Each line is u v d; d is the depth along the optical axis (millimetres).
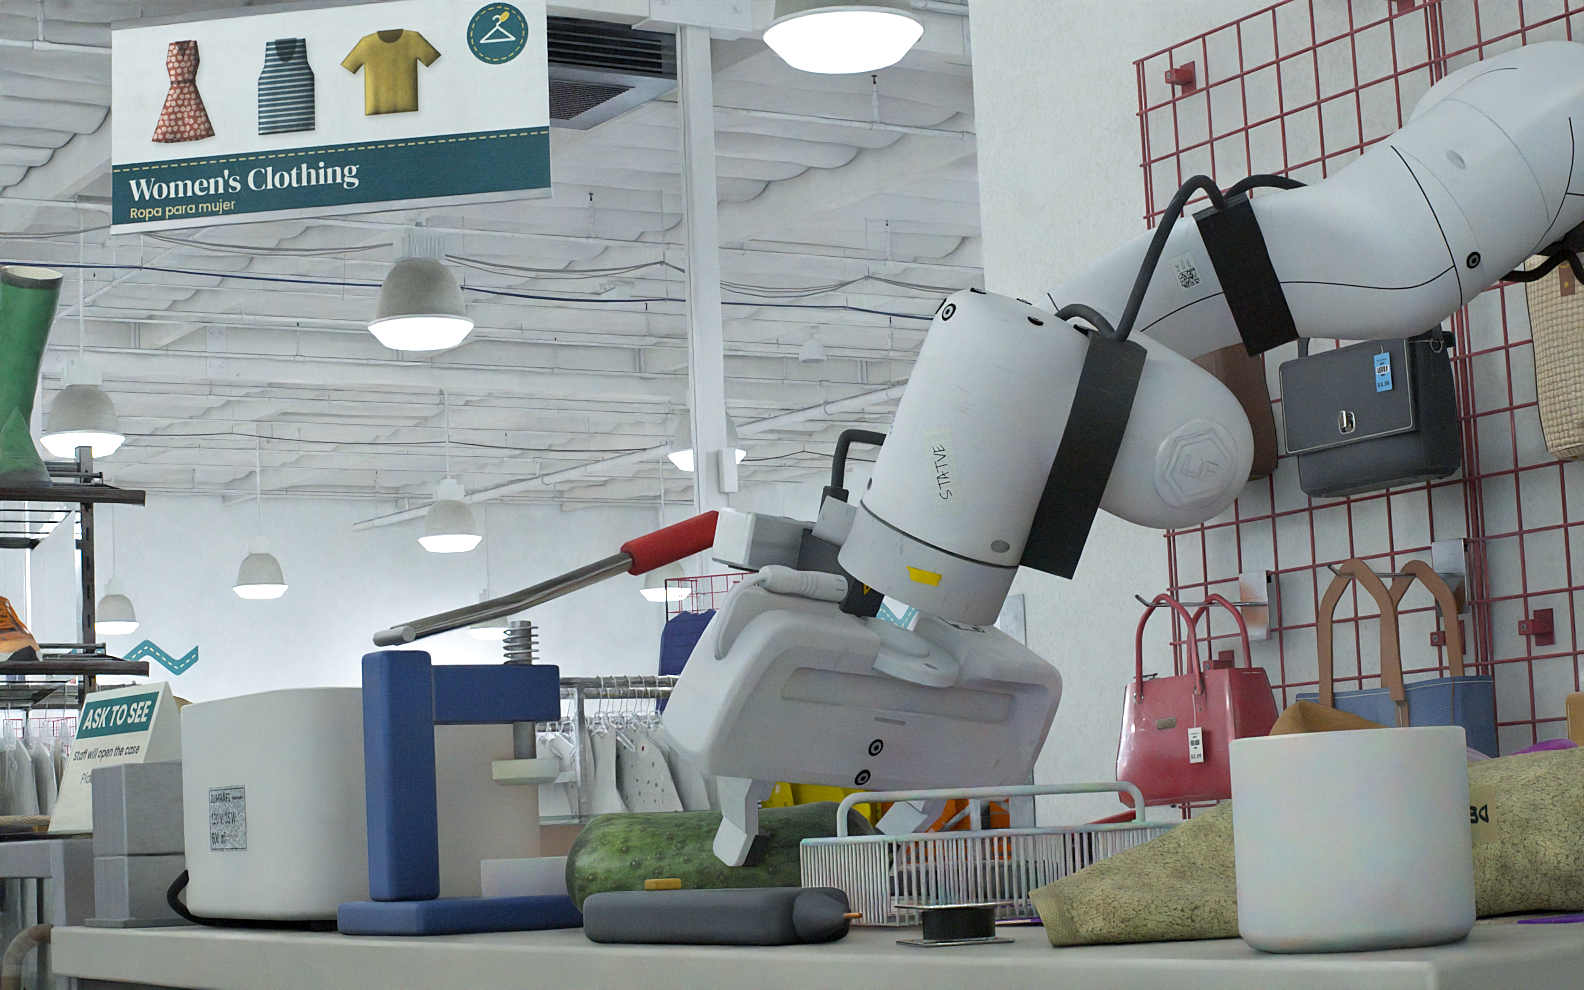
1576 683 3314
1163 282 1323
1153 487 1224
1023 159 4374
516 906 1324
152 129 9816
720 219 20164
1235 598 3915
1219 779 3614
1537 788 898
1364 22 3707
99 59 15359
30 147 17479
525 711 1377
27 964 6326
